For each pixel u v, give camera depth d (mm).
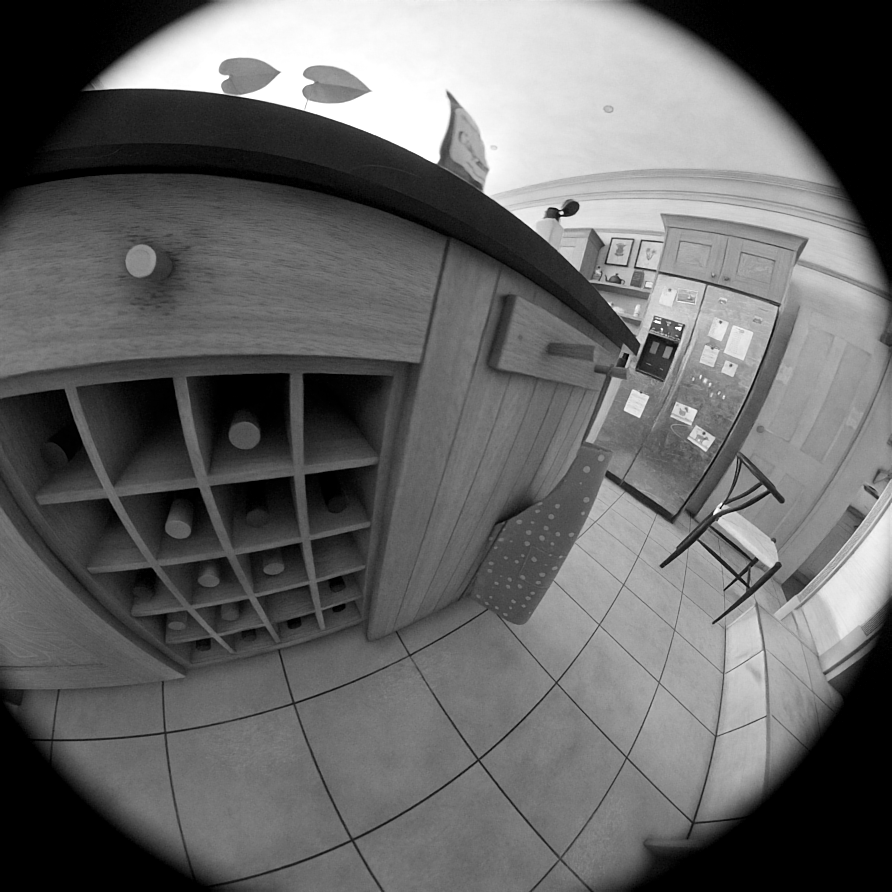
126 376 118
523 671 557
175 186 70
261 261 127
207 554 233
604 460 436
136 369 121
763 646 333
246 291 132
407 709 439
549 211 320
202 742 230
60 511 116
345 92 313
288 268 139
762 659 301
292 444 237
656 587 877
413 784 281
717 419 1096
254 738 287
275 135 68
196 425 178
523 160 1834
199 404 189
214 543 248
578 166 1606
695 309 1093
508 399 344
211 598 270
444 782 290
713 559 1091
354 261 160
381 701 446
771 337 732
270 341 159
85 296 67
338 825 177
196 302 117
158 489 172
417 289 198
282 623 447
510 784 282
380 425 295
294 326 163
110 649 158
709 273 976
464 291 221
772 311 655
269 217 113
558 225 326
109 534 185
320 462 268
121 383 160
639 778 228
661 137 763
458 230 169
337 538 448
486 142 1688
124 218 61
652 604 786
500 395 330
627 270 1880
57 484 108
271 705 366
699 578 931
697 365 1167
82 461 144
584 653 607
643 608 769
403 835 178
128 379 120
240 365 171
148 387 220
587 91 693
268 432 297
